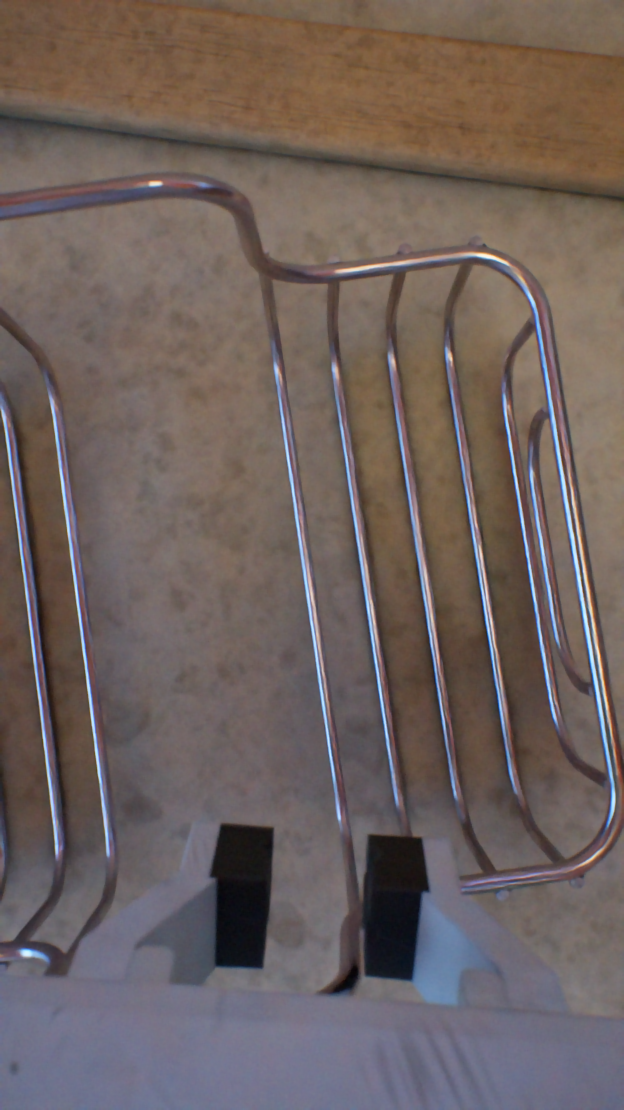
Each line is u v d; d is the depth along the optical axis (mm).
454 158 232
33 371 241
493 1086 96
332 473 238
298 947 231
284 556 237
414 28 245
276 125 233
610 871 231
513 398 239
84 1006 103
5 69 234
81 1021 101
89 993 106
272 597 236
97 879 233
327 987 139
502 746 233
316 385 239
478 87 232
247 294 241
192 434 239
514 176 235
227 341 240
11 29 235
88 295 242
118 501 238
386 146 232
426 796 233
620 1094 96
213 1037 100
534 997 118
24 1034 99
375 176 243
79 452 239
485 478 237
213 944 143
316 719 234
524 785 233
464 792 233
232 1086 94
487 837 232
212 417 239
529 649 235
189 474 239
